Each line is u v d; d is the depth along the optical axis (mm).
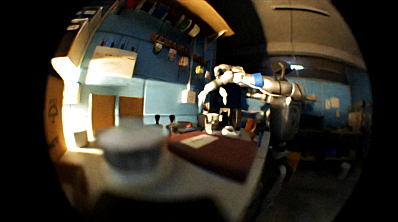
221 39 2051
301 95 283
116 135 67
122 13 160
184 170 138
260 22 1184
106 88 243
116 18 151
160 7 236
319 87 1111
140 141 77
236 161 141
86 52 105
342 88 584
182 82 580
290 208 401
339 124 704
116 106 293
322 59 1167
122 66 250
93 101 141
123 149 53
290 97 363
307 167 988
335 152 521
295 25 815
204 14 417
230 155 164
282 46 1549
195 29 447
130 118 107
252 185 102
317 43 826
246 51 2177
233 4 897
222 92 450
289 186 750
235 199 80
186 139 240
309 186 551
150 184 69
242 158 151
